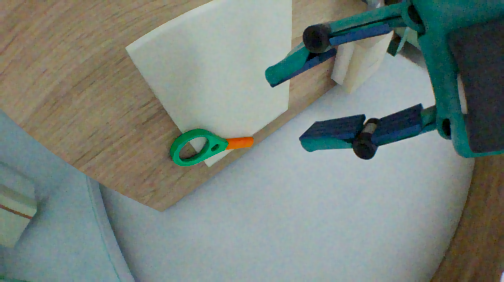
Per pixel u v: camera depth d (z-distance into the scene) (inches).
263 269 11.23
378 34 2.43
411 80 19.09
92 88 4.88
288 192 14.03
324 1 8.79
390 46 18.83
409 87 18.46
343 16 10.88
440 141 14.22
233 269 11.38
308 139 5.03
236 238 12.58
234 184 14.76
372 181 13.54
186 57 6.66
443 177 12.24
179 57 6.47
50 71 3.42
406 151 14.38
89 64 4.33
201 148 11.22
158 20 4.99
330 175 14.32
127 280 9.47
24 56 2.45
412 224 10.95
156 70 6.21
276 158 15.57
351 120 4.34
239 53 8.16
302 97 15.24
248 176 15.00
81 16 3.23
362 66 12.65
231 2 6.07
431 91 17.92
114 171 7.77
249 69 9.28
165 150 9.33
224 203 14.03
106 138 6.45
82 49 3.87
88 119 5.40
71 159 5.65
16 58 2.24
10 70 2.22
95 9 3.40
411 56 21.88
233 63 8.37
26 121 3.41
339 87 19.02
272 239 12.33
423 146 14.32
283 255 11.63
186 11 5.37
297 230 12.47
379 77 19.55
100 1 3.35
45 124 4.10
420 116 2.68
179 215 13.73
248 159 15.76
